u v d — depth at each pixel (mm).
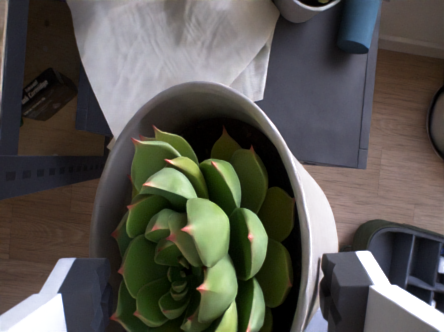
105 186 145
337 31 496
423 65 1380
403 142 1384
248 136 133
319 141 499
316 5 437
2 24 376
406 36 1266
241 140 140
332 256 113
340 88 499
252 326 98
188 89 126
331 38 496
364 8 455
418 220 1396
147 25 480
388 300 96
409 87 1379
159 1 479
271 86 493
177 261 117
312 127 498
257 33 462
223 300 97
